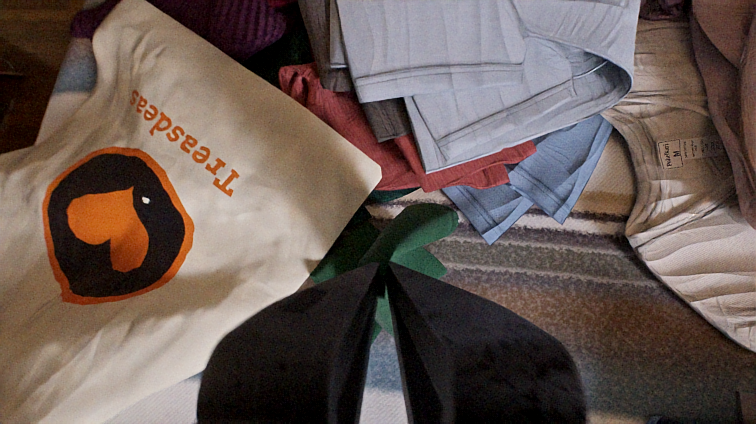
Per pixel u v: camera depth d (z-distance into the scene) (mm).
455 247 269
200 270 255
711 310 235
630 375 239
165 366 224
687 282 242
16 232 275
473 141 246
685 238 246
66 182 263
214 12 284
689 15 294
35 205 270
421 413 68
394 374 246
